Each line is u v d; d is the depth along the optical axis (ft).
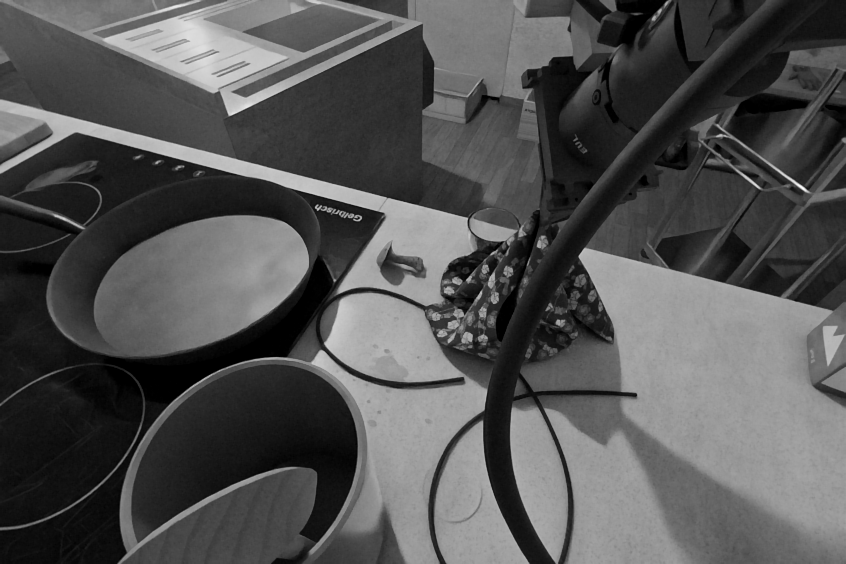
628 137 0.762
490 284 1.341
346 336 1.531
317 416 1.030
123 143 2.362
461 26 8.202
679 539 1.120
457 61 8.698
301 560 0.635
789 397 1.392
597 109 0.770
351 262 1.755
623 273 1.750
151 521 0.730
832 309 4.714
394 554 1.092
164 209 1.831
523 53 8.109
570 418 1.337
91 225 1.644
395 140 5.171
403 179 5.723
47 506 1.138
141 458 0.732
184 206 1.868
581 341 1.528
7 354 1.444
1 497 1.151
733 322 1.591
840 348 1.343
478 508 1.164
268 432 1.064
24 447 1.240
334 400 0.891
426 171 7.332
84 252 1.605
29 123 2.353
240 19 4.978
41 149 2.313
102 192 2.036
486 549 1.101
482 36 8.192
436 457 1.253
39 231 1.850
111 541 1.086
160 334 1.480
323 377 0.837
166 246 1.769
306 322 1.545
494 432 0.383
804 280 4.718
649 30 0.629
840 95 6.056
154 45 4.099
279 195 1.838
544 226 1.223
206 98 3.156
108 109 4.456
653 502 1.179
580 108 0.820
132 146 2.307
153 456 0.763
